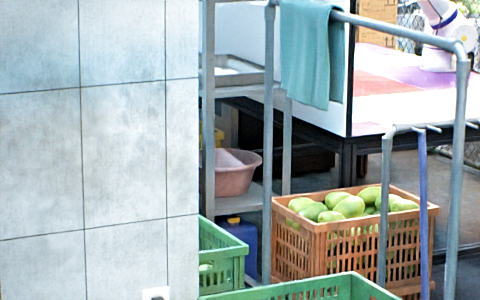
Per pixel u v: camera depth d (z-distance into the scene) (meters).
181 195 3.559
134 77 3.386
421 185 3.864
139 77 3.393
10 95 3.223
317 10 3.206
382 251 3.913
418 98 5.442
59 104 3.298
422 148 3.840
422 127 3.856
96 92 3.342
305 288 3.675
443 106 5.294
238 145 6.833
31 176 3.315
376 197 4.635
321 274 4.315
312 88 3.281
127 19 3.328
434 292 5.321
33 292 3.410
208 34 4.451
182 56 3.440
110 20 3.305
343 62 3.208
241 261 4.044
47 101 3.279
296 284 3.655
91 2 3.264
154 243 3.558
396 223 4.417
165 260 3.591
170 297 3.633
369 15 7.574
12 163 3.277
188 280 3.647
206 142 4.568
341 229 4.291
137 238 3.526
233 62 4.995
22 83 3.231
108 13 3.296
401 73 6.009
